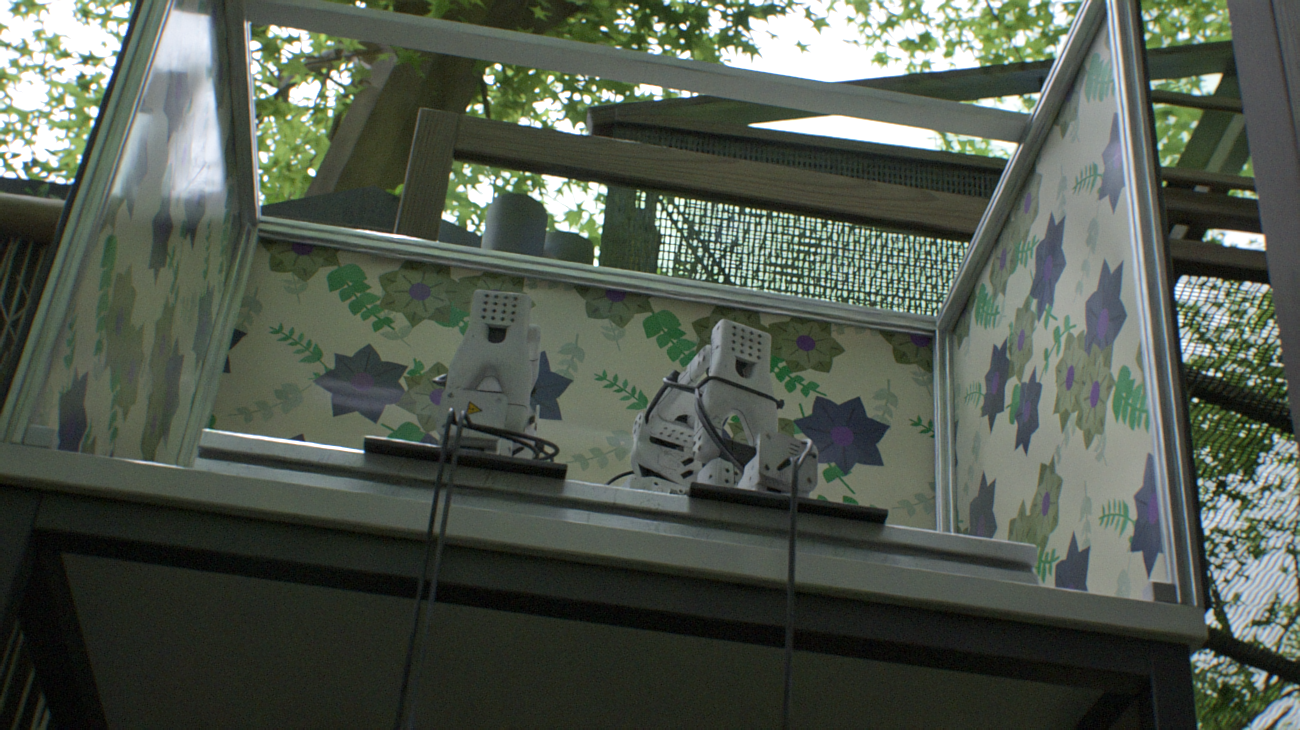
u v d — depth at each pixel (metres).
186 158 1.747
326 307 2.097
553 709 1.466
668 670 1.390
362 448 1.996
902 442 2.110
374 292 2.119
